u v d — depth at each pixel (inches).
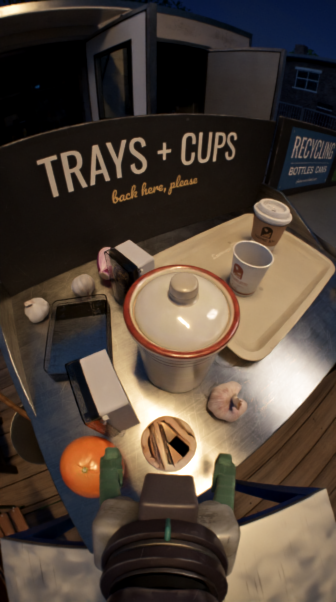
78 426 11.19
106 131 13.10
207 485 9.33
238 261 15.18
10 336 13.44
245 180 24.26
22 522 17.07
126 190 17.43
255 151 21.76
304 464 36.17
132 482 9.40
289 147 23.14
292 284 18.62
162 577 2.06
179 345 8.34
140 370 13.68
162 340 8.44
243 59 49.18
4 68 59.55
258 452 39.08
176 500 3.59
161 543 2.73
